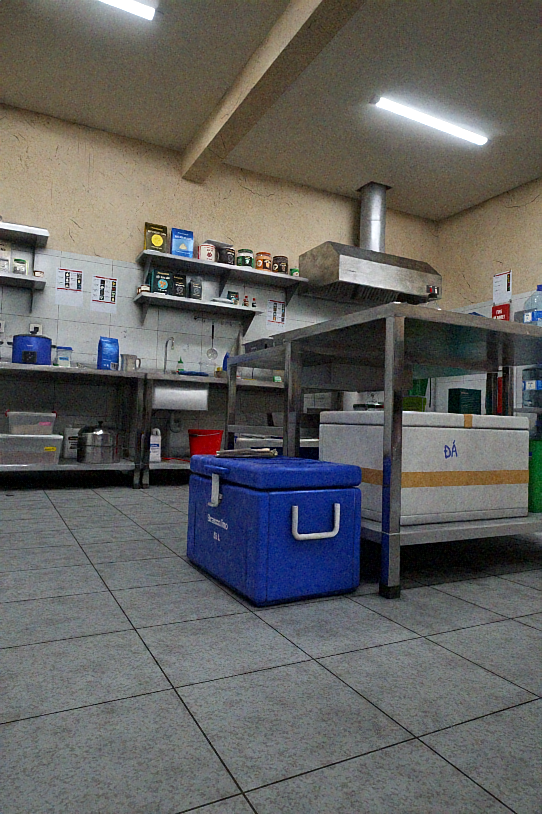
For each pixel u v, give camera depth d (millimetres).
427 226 6000
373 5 2993
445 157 4643
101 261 4339
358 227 5554
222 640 1180
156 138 4478
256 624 1280
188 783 711
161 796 685
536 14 3021
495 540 2344
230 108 3706
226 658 1091
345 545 1522
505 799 699
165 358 4397
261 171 5007
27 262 4034
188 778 721
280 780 723
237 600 1448
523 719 895
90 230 4309
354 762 766
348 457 1846
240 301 4902
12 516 2553
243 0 2986
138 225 4491
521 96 3765
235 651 1125
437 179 5057
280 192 5134
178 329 4622
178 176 4665
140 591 1499
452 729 858
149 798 680
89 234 4305
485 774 748
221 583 1596
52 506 2873
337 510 1490
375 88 3726
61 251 4199
